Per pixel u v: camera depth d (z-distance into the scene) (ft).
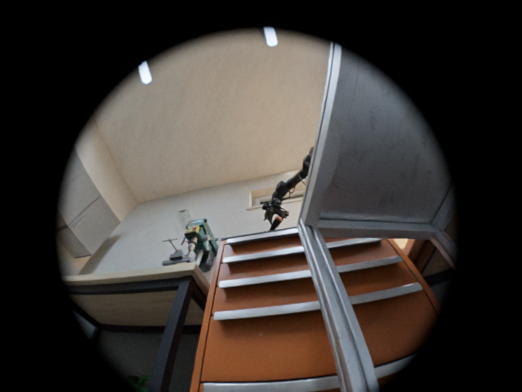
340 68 0.800
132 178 8.141
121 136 6.874
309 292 1.701
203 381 1.264
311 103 6.349
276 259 2.108
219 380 1.250
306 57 5.347
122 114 6.308
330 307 0.913
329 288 1.004
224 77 5.782
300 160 7.785
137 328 3.191
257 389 1.084
